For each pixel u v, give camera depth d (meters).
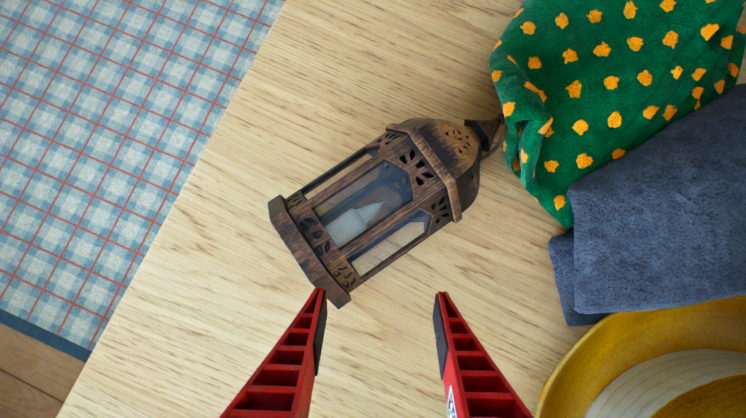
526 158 0.263
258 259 0.291
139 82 1.105
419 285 0.288
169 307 0.286
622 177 0.251
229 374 0.279
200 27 1.129
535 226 0.294
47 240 1.042
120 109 1.094
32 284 1.025
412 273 0.289
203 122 1.088
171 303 0.286
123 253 1.036
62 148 1.078
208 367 0.280
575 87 0.280
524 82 0.252
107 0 1.142
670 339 0.279
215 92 1.100
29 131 1.086
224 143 0.304
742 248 0.245
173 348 0.282
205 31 1.127
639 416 0.238
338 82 0.311
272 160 0.302
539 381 0.278
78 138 1.082
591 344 0.273
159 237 0.293
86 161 1.073
